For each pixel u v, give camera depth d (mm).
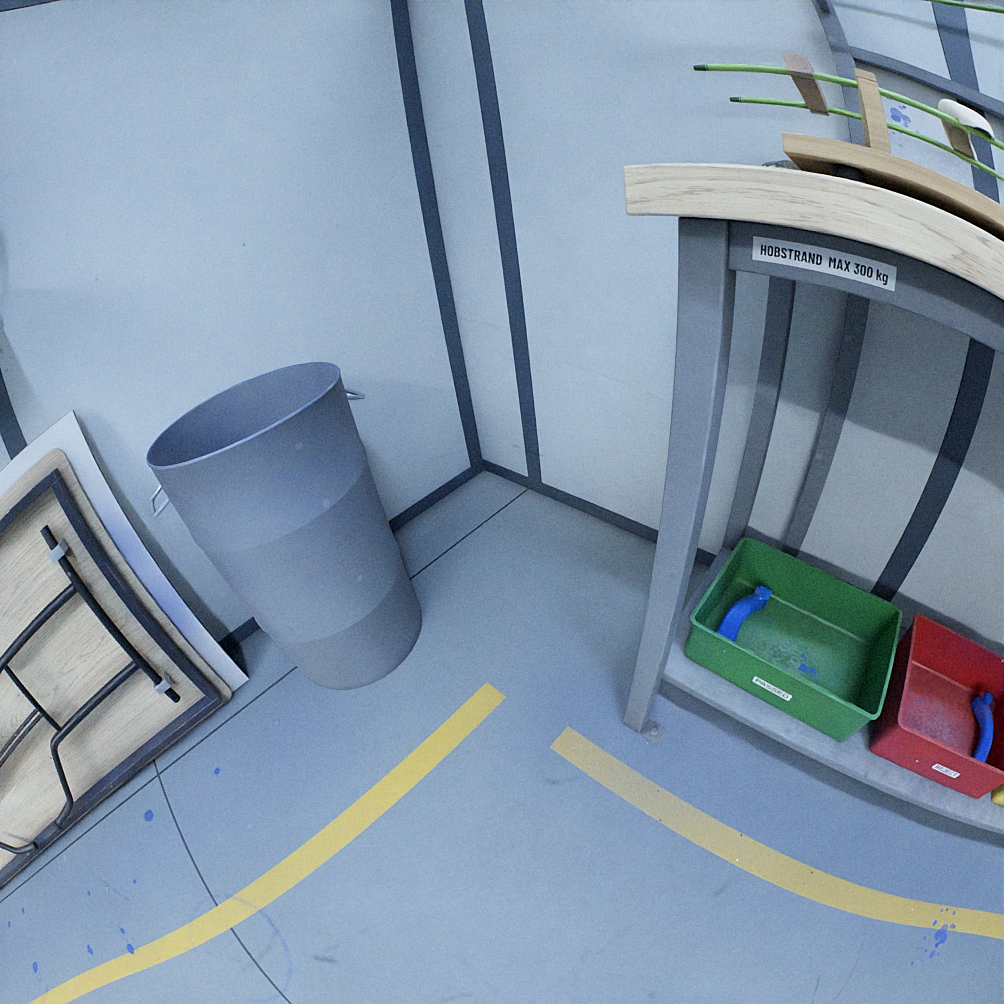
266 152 639
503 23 544
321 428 634
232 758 770
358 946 458
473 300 1166
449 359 1294
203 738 806
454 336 1271
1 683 382
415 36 666
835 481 726
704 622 727
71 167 277
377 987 387
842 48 194
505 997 382
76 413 561
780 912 414
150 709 732
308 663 851
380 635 886
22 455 449
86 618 602
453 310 1228
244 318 795
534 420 1273
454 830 655
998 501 445
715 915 453
